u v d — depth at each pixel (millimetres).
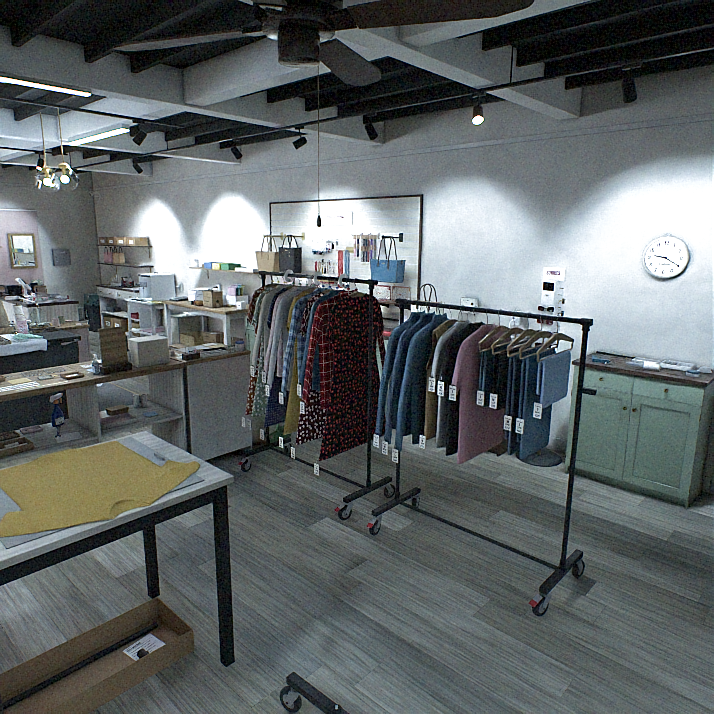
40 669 2317
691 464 3727
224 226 7734
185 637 2440
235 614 2724
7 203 9479
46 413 5032
